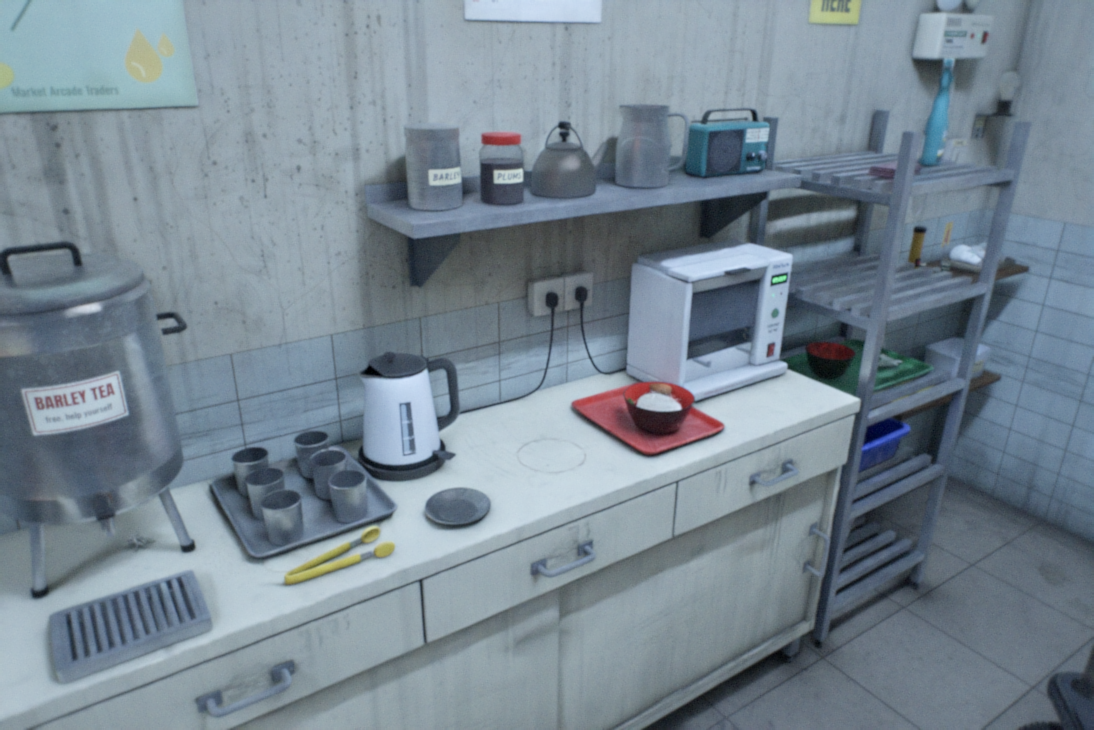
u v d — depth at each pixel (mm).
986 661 2286
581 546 1530
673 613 1854
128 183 1320
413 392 1526
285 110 1422
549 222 1829
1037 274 2806
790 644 2239
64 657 1079
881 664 2271
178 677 1136
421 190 1480
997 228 2118
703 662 2001
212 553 1337
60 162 1257
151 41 1269
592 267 1946
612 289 2007
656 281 1875
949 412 2344
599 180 1843
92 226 1311
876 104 2358
